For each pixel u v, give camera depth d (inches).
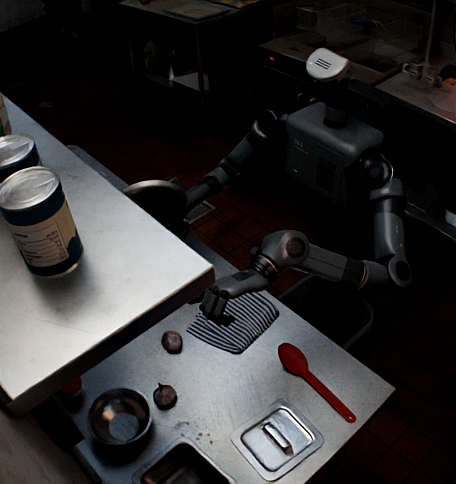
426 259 104.40
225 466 39.84
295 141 57.27
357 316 82.20
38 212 18.91
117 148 143.05
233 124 150.14
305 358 47.56
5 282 21.35
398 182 48.89
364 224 65.94
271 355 48.44
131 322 19.60
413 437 74.08
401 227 47.33
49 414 30.16
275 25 110.24
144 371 47.53
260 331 50.65
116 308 20.09
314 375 46.03
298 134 56.19
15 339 18.93
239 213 118.57
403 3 104.64
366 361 86.32
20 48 222.19
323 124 54.57
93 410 42.36
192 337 50.49
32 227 19.23
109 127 152.83
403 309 94.66
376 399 43.93
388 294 46.07
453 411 76.77
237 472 39.36
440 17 100.83
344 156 51.94
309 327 50.79
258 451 40.77
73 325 19.47
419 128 122.26
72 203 25.48
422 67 92.68
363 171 51.14
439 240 108.63
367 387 44.99
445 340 88.25
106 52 184.62
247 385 45.99
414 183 108.92
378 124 55.37
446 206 98.59
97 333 19.15
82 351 18.50
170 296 20.58
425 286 98.65
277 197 122.44
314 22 119.27
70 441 32.14
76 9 173.97
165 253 22.40
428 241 108.57
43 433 26.59
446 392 79.79
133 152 140.90
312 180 58.39
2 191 19.60
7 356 18.29
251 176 129.41
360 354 85.03
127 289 20.86
